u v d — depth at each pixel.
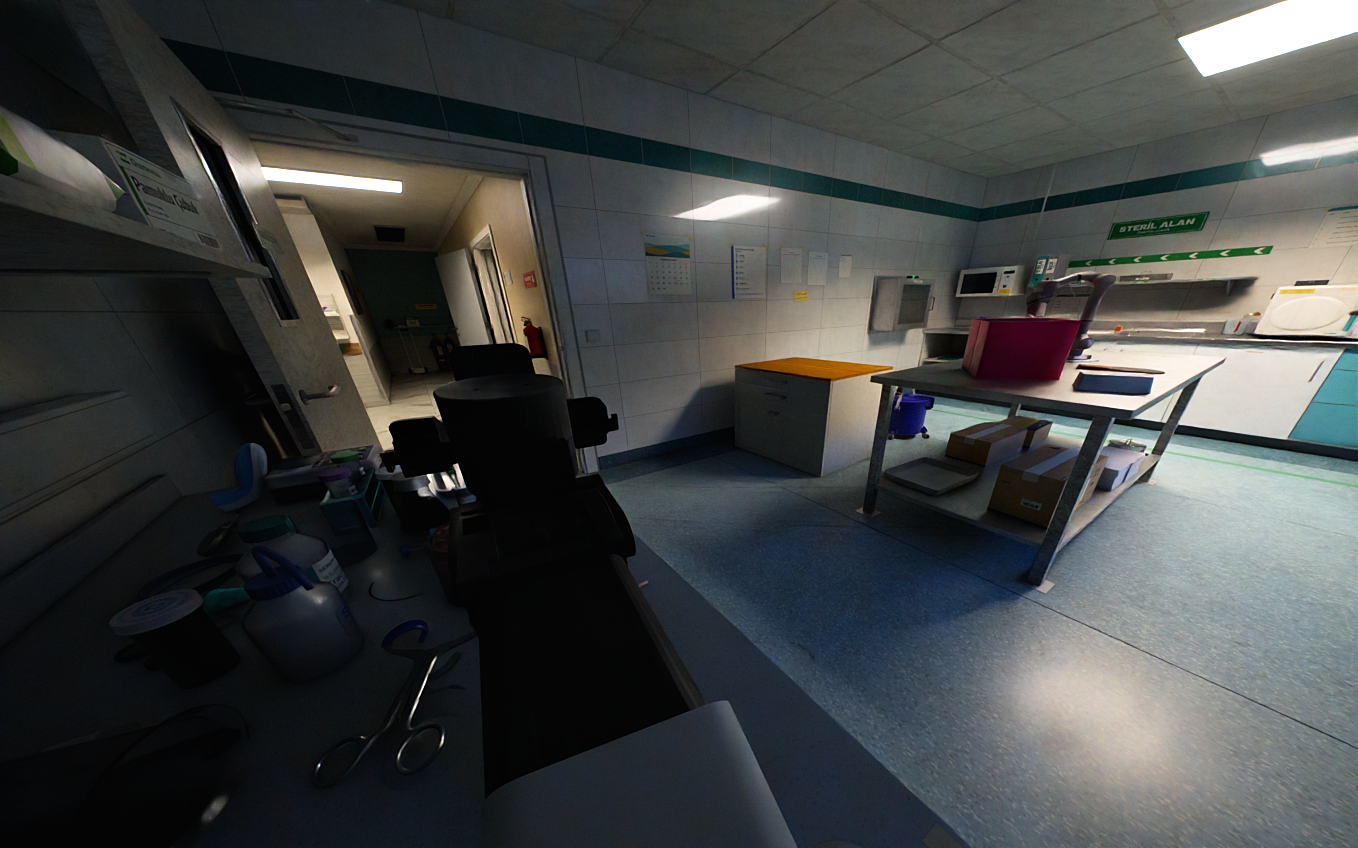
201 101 1.051
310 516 0.659
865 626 1.321
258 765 0.295
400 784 0.280
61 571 0.489
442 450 0.303
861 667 1.174
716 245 2.568
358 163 2.868
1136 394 1.290
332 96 1.492
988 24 1.711
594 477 0.230
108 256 0.411
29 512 0.496
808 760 0.288
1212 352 2.745
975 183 3.863
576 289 2.193
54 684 0.366
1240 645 1.210
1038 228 3.740
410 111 1.616
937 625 1.316
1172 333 3.109
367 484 0.640
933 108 2.455
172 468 0.776
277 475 0.687
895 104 2.391
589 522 0.178
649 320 2.489
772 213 2.718
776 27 1.691
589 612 0.130
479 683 0.355
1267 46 1.894
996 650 1.217
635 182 2.174
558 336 2.231
